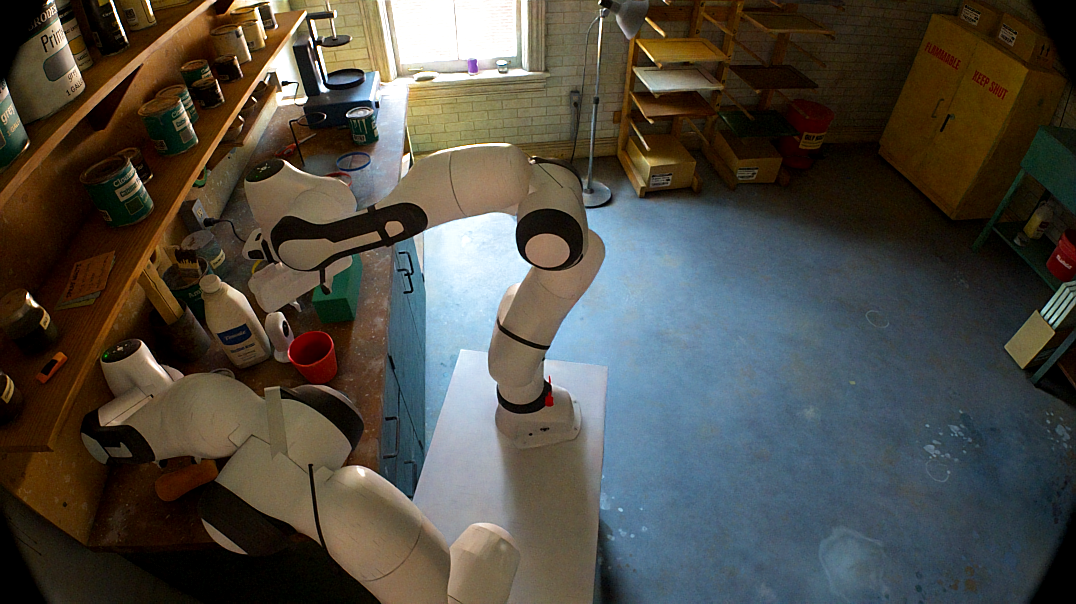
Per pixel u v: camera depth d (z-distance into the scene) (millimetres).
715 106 3472
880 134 3931
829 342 2460
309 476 551
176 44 1448
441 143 3490
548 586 1013
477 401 1331
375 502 542
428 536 599
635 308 2627
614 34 3128
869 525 1810
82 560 922
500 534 731
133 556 1003
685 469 1999
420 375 2028
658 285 2749
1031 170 2482
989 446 2018
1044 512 1767
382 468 1207
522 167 747
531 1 2901
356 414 618
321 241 757
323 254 772
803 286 2745
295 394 599
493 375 980
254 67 1647
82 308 835
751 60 3371
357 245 770
